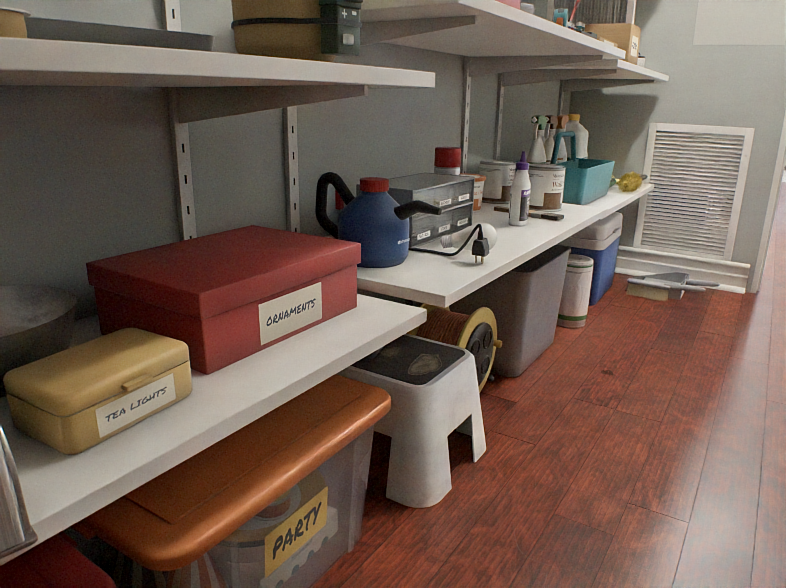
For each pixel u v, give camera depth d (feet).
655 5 7.480
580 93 8.287
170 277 2.280
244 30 2.171
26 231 2.508
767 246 7.633
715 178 7.637
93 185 2.730
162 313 2.270
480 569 3.045
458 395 3.712
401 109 4.795
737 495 3.632
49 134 2.512
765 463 3.966
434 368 3.680
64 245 2.665
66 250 2.678
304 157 3.929
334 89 2.444
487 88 6.057
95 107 2.664
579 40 4.009
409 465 3.489
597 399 4.847
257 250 2.706
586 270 6.189
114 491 1.595
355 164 4.414
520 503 3.565
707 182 7.695
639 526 3.365
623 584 2.944
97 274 2.436
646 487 3.718
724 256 7.791
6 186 2.403
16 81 1.858
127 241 2.938
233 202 3.482
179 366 1.977
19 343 1.854
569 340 6.058
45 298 2.298
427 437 3.467
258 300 2.370
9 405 1.770
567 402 4.793
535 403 4.772
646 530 3.332
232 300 2.232
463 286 3.125
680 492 3.667
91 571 1.836
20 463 1.643
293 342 2.531
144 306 2.327
